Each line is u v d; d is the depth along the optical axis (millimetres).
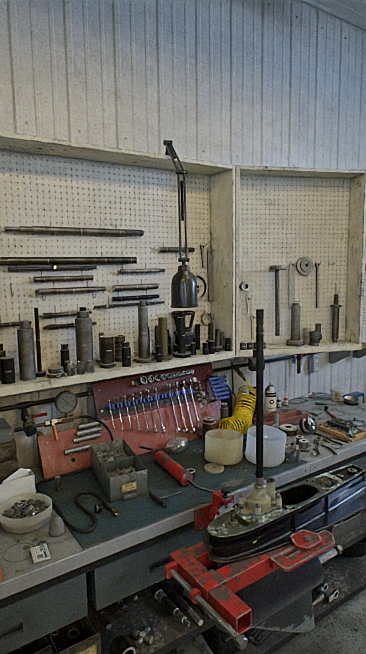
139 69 2105
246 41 2441
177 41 2204
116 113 2060
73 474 1885
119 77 2047
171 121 2229
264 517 1330
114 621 1743
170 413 2221
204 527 1637
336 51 2850
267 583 1361
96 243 2028
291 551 1305
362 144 3089
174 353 2182
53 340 1961
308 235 2476
